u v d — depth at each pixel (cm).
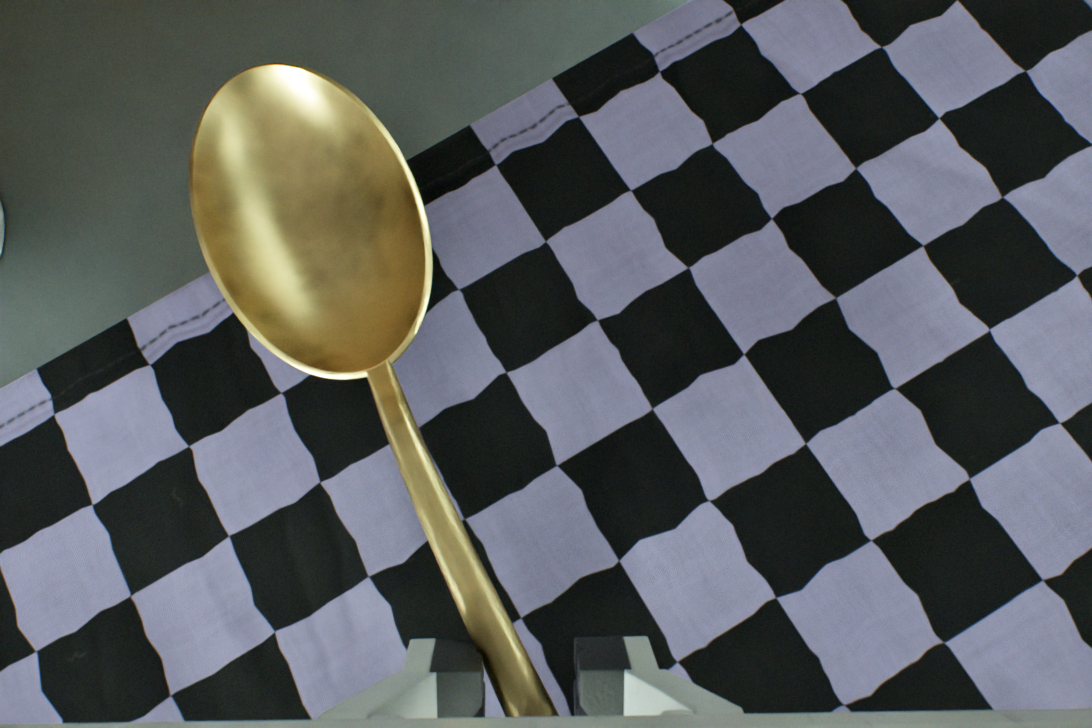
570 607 19.8
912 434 20.3
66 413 22.0
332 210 22.6
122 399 22.0
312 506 20.9
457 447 21.0
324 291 22.0
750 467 20.3
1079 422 20.1
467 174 23.0
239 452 21.4
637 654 17.0
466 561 17.5
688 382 21.0
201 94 24.5
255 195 22.4
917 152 22.2
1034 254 21.2
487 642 17.3
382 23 24.7
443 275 22.3
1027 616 19.0
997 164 22.0
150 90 24.6
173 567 20.7
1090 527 19.4
